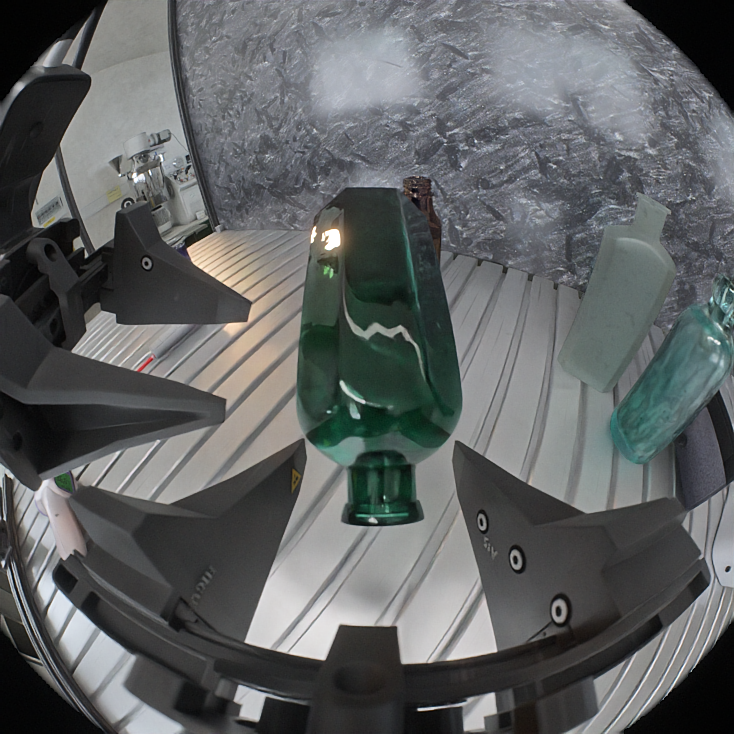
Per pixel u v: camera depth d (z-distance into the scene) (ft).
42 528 0.420
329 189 1.449
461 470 0.299
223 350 1.014
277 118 1.203
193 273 0.331
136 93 3.868
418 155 1.059
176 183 5.782
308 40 0.721
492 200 1.034
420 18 0.477
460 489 0.298
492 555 0.206
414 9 0.438
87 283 0.247
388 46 0.659
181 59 0.901
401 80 0.791
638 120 0.346
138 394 0.182
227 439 0.717
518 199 0.959
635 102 0.291
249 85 1.053
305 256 1.474
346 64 0.805
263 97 1.106
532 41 0.363
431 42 0.575
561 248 0.984
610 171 0.606
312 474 0.632
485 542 0.223
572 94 0.469
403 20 0.511
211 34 0.696
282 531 0.273
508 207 1.013
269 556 0.241
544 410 0.701
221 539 0.173
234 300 0.361
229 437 0.721
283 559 0.496
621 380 0.686
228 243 1.908
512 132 0.756
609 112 0.420
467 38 0.492
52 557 0.356
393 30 0.575
